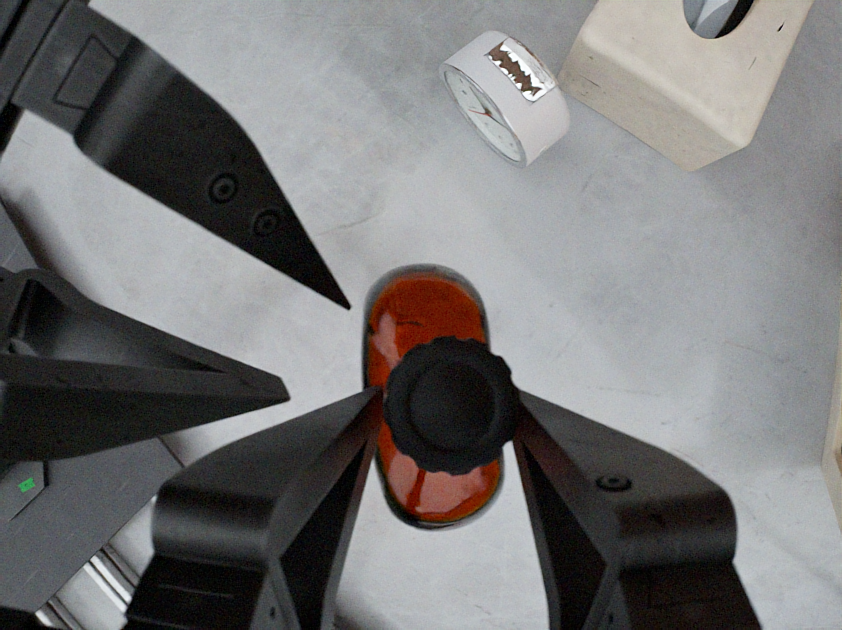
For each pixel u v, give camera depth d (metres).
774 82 0.312
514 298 0.435
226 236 0.093
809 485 0.425
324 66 0.434
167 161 0.076
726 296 0.422
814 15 0.396
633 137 0.420
